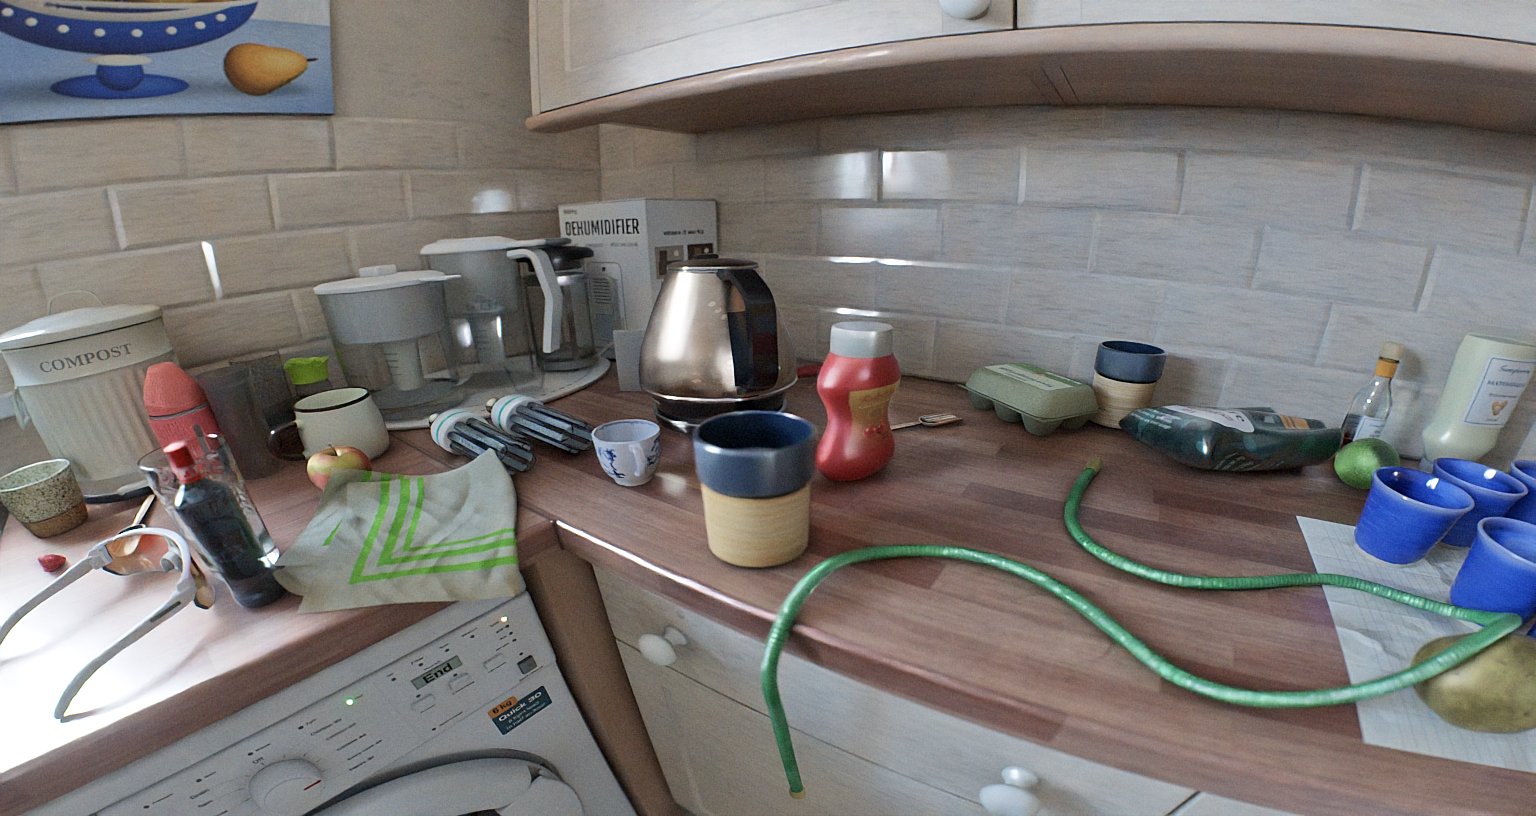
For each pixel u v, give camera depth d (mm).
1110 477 516
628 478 504
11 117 321
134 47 397
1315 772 179
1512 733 146
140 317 428
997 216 706
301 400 534
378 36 645
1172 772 215
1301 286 531
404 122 726
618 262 888
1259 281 557
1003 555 398
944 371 836
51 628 239
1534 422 405
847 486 516
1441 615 261
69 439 381
